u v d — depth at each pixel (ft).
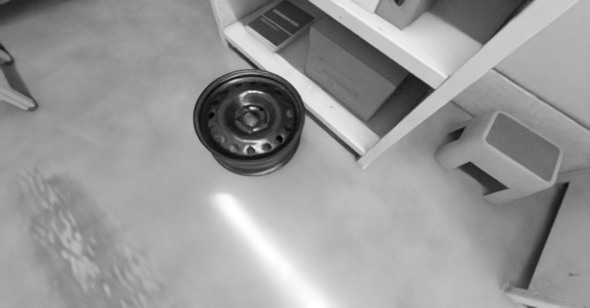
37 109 3.215
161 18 4.165
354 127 3.066
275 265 2.642
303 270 2.644
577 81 2.613
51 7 4.056
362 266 2.713
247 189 2.985
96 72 3.557
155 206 2.805
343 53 2.547
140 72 3.625
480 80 3.346
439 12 1.799
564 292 2.279
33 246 2.526
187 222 2.758
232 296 2.483
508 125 2.885
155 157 3.064
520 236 3.019
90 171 2.917
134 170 2.968
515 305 2.672
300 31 3.585
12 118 3.129
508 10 1.887
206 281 2.521
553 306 2.227
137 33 3.965
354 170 3.221
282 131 2.777
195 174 3.012
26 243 2.533
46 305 2.322
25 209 2.674
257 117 3.454
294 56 3.519
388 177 3.218
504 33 1.138
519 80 3.004
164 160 3.057
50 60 3.580
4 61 3.410
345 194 3.064
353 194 3.073
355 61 2.500
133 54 3.765
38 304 2.320
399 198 3.102
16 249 2.502
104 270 2.487
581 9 2.255
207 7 4.390
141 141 3.142
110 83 3.494
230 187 2.977
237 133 2.698
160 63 3.732
